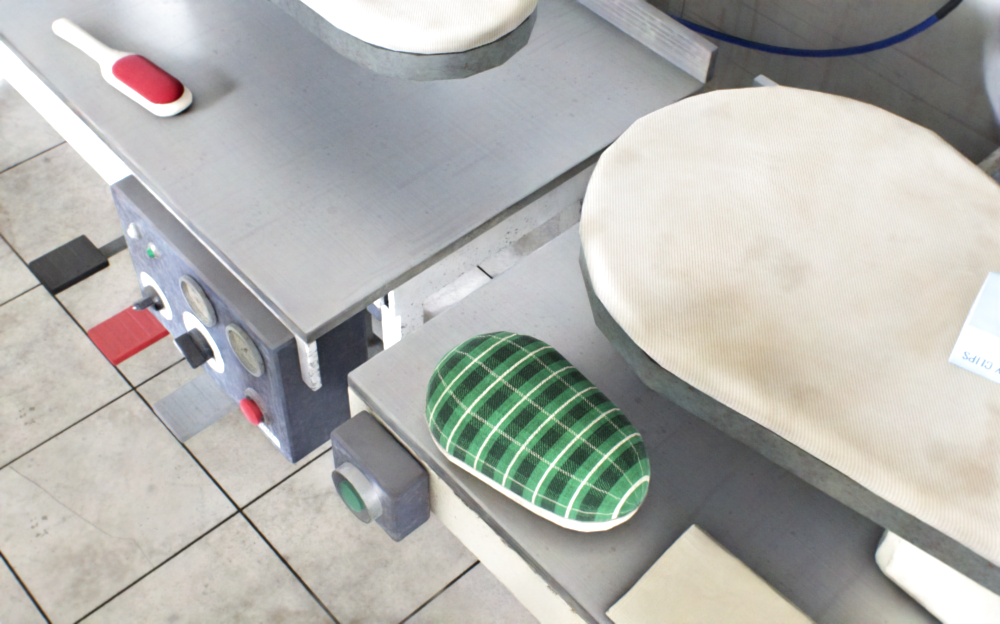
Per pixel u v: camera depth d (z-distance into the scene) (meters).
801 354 0.937
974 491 0.860
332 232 1.277
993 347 0.899
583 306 1.221
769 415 0.905
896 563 0.995
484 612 1.854
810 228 1.026
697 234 1.017
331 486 1.993
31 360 2.144
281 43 1.487
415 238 1.276
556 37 1.514
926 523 0.874
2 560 1.885
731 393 0.918
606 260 0.997
